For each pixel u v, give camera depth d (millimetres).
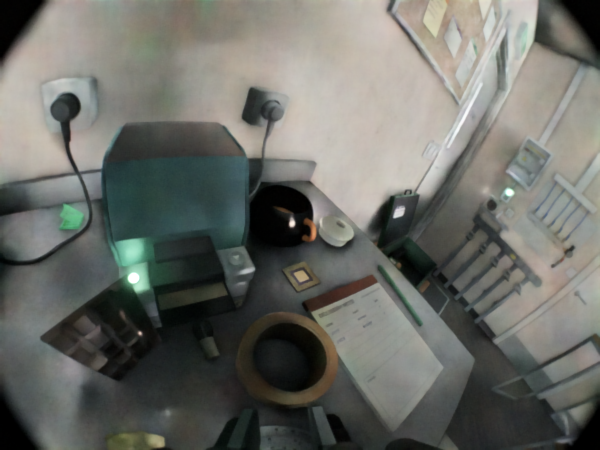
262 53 291
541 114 950
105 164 105
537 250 1187
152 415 115
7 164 128
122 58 173
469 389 1052
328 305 281
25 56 79
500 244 1436
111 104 207
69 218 198
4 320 82
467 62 559
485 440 709
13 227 146
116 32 142
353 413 177
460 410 906
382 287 355
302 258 347
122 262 136
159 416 117
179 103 279
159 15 160
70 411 77
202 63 252
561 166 918
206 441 117
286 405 142
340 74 402
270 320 196
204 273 170
